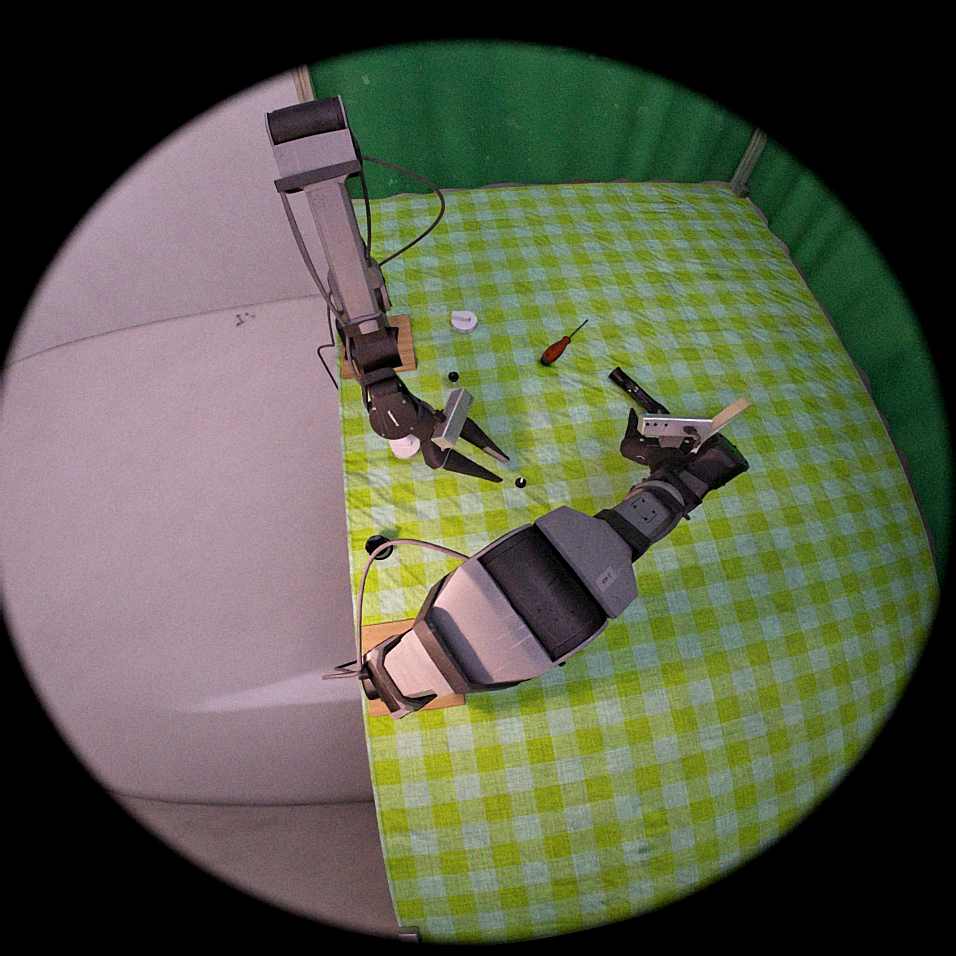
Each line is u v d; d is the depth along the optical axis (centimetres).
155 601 141.4
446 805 53.6
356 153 40.8
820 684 58.1
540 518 27.1
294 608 141.3
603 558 27.7
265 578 144.6
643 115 79.8
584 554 26.9
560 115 78.9
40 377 175.7
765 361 78.0
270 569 145.7
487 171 91.6
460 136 81.9
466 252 86.9
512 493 68.8
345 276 46.4
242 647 136.7
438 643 25.4
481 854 51.3
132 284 160.8
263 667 134.6
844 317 78.6
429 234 89.0
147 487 156.1
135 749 123.9
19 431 165.7
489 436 72.2
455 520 67.2
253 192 134.4
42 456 161.1
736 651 60.2
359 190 91.2
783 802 52.2
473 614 24.9
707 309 82.2
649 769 54.9
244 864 79.8
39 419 167.5
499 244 87.8
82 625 137.7
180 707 129.5
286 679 133.5
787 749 55.1
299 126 36.2
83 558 146.2
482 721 57.5
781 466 70.4
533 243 88.0
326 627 139.2
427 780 54.8
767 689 58.2
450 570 64.6
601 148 87.8
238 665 134.7
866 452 71.5
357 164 39.3
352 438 72.1
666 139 85.7
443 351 78.2
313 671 134.5
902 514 67.3
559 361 77.4
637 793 53.9
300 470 158.3
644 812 52.9
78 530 150.0
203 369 174.3
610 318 80.9
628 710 57.8
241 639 137.6
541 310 81.5
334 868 80.5
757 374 76.9
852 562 64.5
